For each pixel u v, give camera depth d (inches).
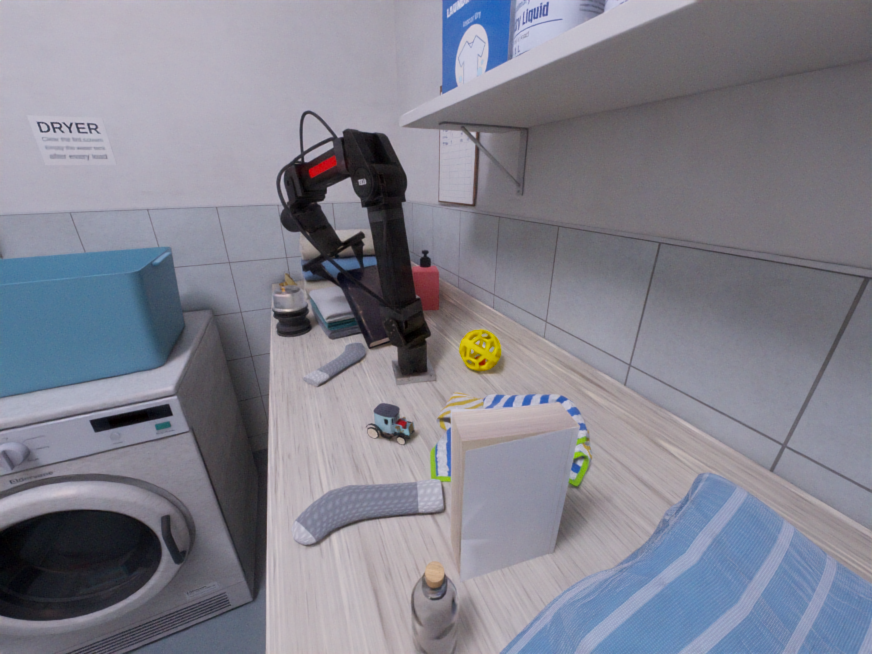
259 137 45.30
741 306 15.44
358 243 32.50
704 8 7.89
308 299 44.77
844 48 9.99
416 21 41.04
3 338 26.19
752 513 10.95
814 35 9.17
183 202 44.29
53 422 26.61
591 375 23.98
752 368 15.41
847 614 8.90
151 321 30.82
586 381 24.50
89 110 37.71
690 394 18.18
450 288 43.19
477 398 23.54
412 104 46.09
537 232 27.28
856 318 12.17
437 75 38.42
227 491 39.74
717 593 9.10
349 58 46.40
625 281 20.74
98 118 38.20
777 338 14.40
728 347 16.18
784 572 9.65
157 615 37.01
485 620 12.09
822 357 13.18
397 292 23.84
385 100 50.09
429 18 37.99
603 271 22.09
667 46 10.21
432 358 30.24
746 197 14.71
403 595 12.85
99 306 28.19
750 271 14.92
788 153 13.23
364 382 26.65
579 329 24.80
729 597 9.02
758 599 9.04
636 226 19.64
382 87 49.33
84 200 40.15
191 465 32.73
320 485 17.58
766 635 8.53
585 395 24.80
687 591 9.21
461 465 11.49
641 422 20.84
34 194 38.15
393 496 16.35
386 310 25.52
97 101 37.74
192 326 41.84
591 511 16.14
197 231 45.94
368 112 49.71
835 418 13.08
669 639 8.53
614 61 11.58
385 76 48.99
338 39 45.13
